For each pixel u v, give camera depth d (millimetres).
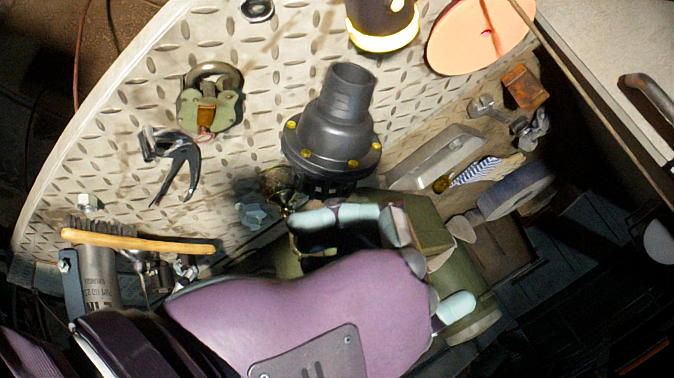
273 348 64
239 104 332
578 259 2300
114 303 236
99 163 237
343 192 372
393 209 168
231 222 458
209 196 387
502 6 458
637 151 540
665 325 1896
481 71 594
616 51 538
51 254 208
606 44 547
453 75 551
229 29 275
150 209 324
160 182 314
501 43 518
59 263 189
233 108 305
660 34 535
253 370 56
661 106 428
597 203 2471
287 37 322
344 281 97
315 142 336
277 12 298
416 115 569
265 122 374
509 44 533
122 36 825
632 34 546
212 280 70
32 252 174
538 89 626
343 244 171
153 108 260
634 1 573
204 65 264
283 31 315
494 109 707
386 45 314
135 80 232
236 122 344
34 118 635
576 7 591
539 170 1228
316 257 157
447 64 474
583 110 961
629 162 775
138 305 432
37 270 181
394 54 437
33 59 584
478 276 1333
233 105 303
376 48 313
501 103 733
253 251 567
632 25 553
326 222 161
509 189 1163
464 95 617
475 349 1546
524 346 2094
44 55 617
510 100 749
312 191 343
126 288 367
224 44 280
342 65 387
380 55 423
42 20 577
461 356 1411
